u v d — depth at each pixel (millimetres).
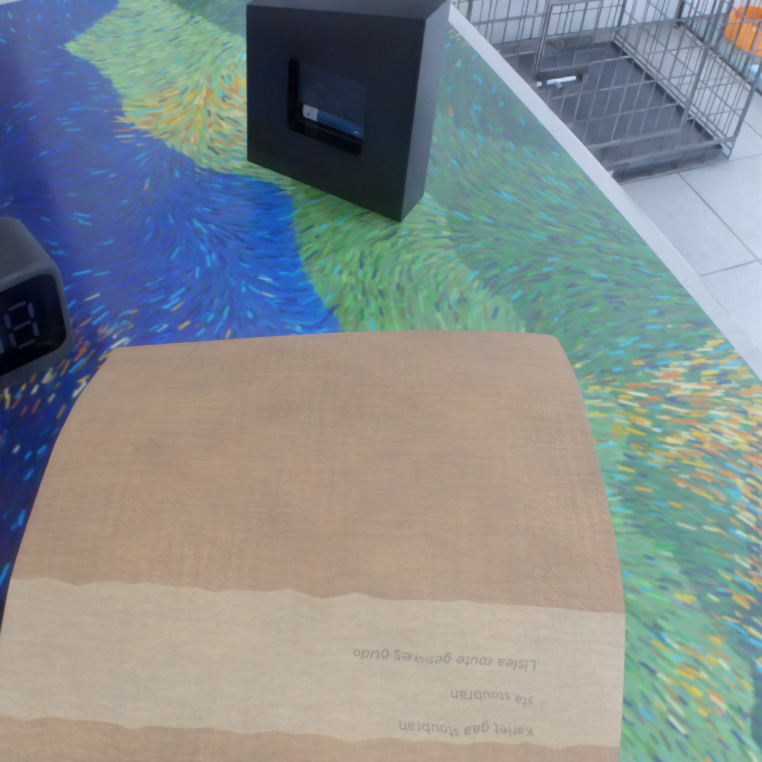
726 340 686
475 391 441
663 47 2639
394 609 353
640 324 689
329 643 345
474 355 473
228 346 495
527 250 728
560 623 359
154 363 477
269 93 711
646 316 695
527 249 728
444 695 345
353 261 707
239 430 415
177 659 336
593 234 745
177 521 372
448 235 731
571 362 662
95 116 794
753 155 2356
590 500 397
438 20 626
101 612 344
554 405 439
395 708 341
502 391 443
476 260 717
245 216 729
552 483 402
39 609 344
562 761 348
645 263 729
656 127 2370
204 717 331
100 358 635
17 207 720
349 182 732
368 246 718
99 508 376
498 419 428
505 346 487
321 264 703
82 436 409
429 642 349
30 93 810
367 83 663
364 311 677
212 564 358
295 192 750
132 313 662
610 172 2191
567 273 716
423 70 641
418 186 735
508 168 787
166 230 714
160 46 864
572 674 355
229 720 332
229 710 333
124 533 367
